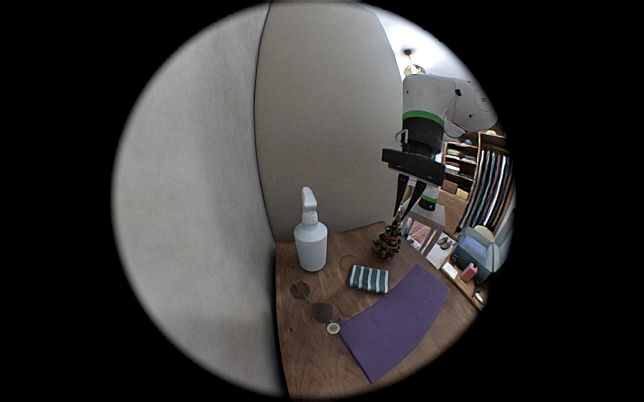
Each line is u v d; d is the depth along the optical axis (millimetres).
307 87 239
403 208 605
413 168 137
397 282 185
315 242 212
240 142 180
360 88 260
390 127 342
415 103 106
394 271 217
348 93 266
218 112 90
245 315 84
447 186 1065
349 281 203
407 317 94
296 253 320
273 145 296
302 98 254
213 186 102
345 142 338
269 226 387
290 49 154
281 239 432
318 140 319
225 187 130
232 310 68
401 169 195
